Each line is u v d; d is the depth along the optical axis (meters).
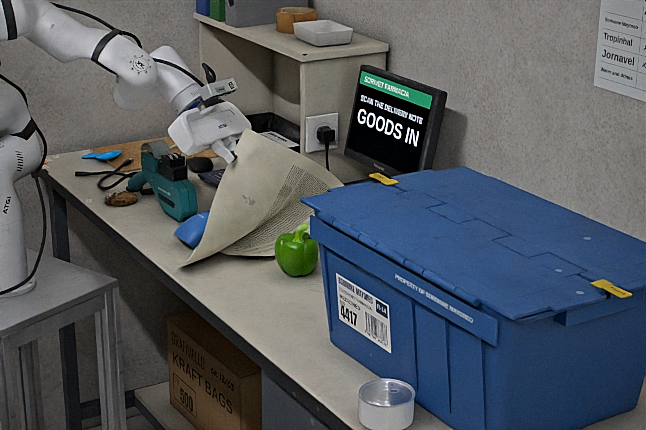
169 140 3.195
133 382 3.470
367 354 1.983
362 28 2.913
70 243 3.233
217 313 2.200
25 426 2.915
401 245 1.835
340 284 1.989
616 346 1.788
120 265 3.331
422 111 2.570
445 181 2.119
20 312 2.448
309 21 2.869
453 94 2.641
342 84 2.788
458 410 1.788
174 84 2.368
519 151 2.479
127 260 3.338
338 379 1.967
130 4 3.111
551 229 1.903
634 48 2.144
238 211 2.395
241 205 2.395
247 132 2.376
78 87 3.109
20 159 2.479
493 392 1.699
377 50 2.797
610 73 2.207
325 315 2.196
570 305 1.636
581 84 2.284
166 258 2.443
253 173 2.393
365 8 2.886
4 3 2.265
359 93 2.756
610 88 2.214
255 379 2.906
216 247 2.398
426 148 2.562
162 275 2.393
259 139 2.385
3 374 2.410
